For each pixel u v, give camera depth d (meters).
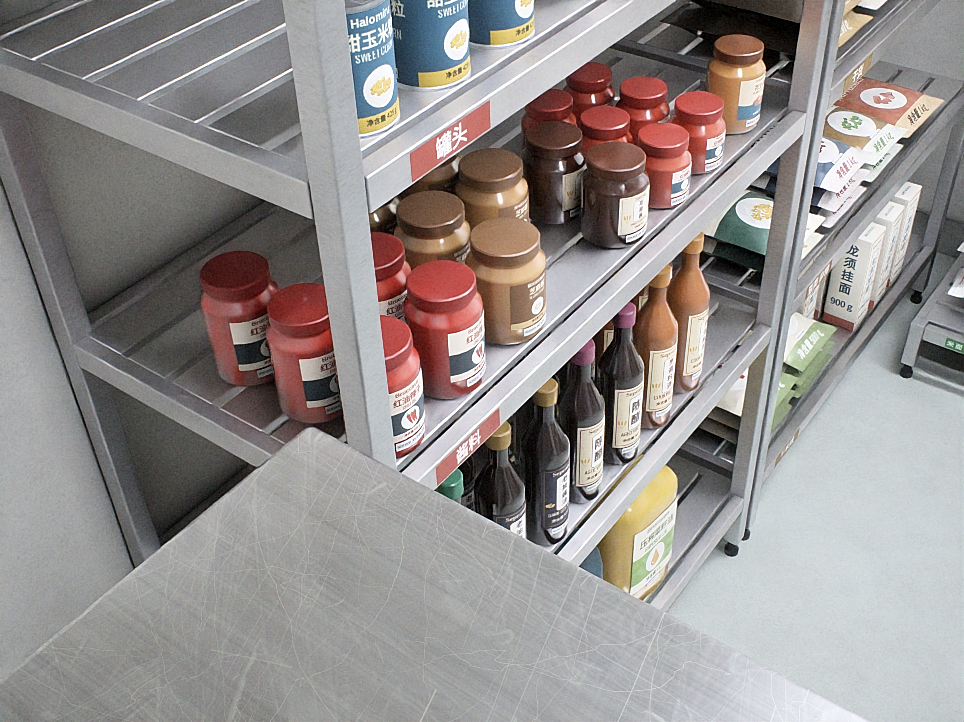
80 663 0.394
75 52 1.099
